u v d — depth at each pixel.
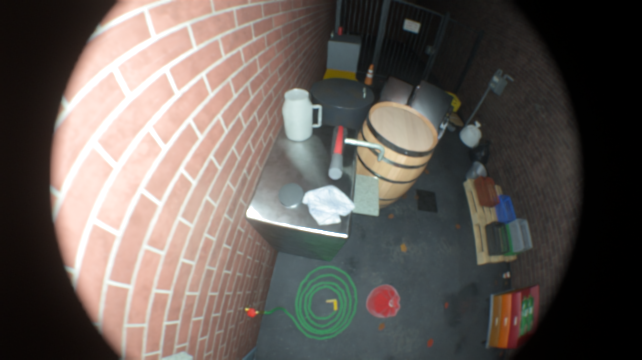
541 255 0.857
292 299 1.358
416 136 1.203
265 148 0.941
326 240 0.805
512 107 1.593
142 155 0.249
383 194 1.503
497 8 1.114
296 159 0.965
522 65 1.145
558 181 0.785
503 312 0.824
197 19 0.259
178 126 0.338
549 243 0.781
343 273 1.492
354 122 1.551
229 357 0.605
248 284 0.918
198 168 0.445
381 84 3.496
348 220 0.782
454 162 2.307
